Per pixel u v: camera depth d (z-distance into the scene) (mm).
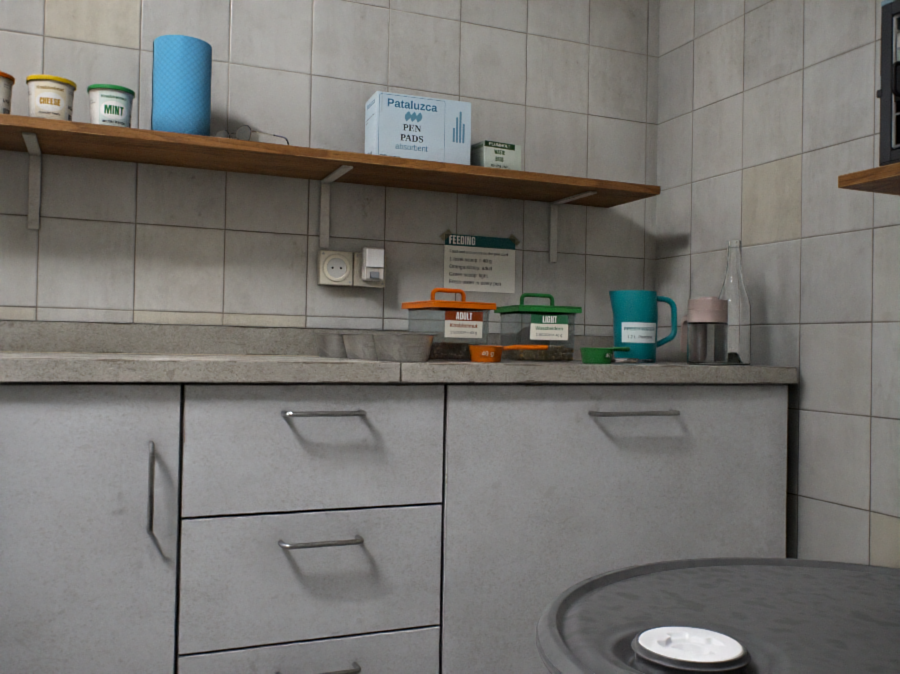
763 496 1915
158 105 1777
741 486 1891
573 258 2397
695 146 2350
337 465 1533
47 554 1349
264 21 2066
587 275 2415
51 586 1351
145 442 1407
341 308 2135
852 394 1844
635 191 2182
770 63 2094
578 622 623
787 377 1919
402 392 1583
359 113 2157
